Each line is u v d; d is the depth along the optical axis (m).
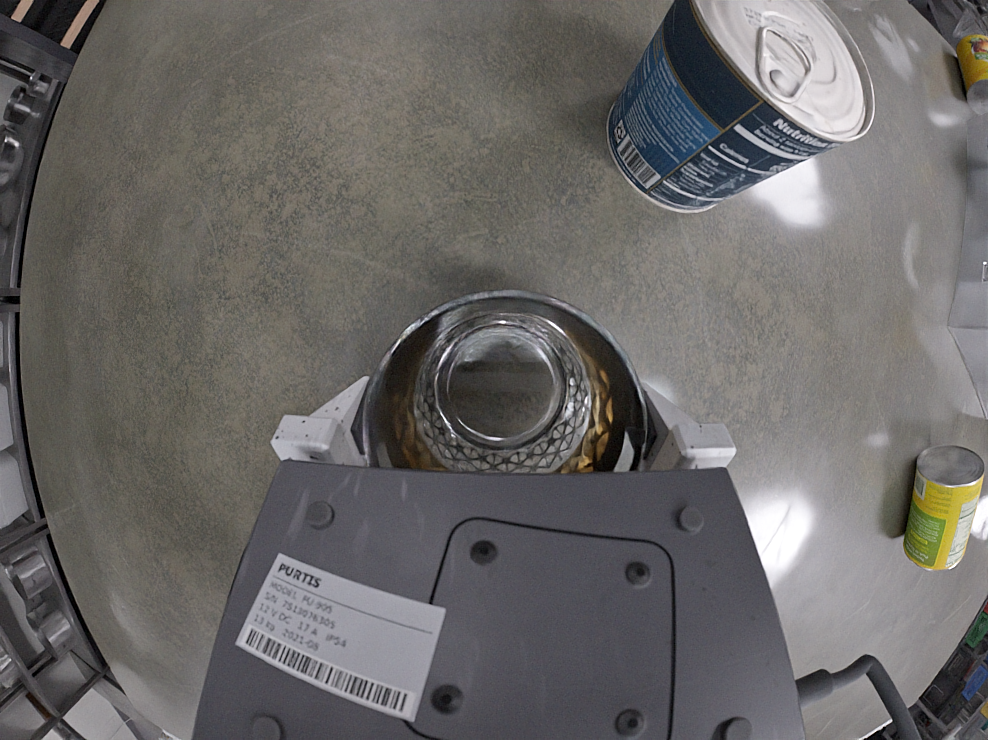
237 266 0.194
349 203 0.190
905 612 0.241
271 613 0.054
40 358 0.204
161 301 0.197
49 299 0.196
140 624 0.245
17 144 0.603
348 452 0.105
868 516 0.216
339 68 0.177
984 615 1.097
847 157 0.177
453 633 0.056
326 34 0.172
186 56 0.170
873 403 0.202
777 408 0.203
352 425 0.110
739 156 0.111
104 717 1.200
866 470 0.210
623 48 0.173
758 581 0.058
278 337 0.200
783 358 0.199
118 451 0.214
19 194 0.712
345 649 0.051
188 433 0.210
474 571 0.065
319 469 0.081
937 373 0.198
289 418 0.097
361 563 0.065
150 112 0.176
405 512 0.074
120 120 0.175
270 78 0.177
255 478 0.213
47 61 0.416
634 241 0.191
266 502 0.073
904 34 0.144
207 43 0.169
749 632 0.051
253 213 0.190
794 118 0.076
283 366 0.202
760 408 0.203
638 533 0.070
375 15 0.171
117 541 0.228
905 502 0.216
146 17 0.158
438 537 0.070
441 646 0.054
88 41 0.155
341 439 0.100
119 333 0.200
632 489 0.078
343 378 0.203
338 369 0.202
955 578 0.240
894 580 0.230
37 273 0.193
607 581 0.062
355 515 0.073
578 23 0.171
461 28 0.173
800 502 0.213
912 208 0.178
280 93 0.179
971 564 0.239
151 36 0.163
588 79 0.178
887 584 0.230
